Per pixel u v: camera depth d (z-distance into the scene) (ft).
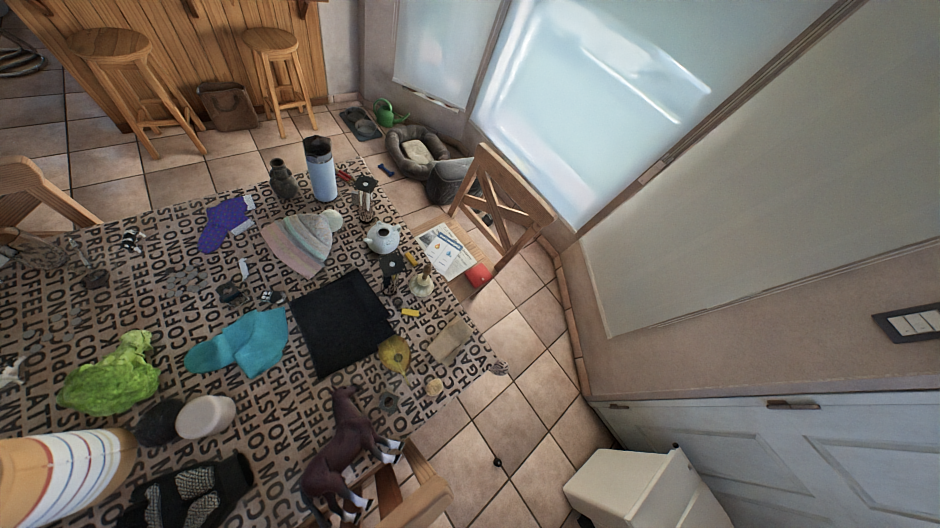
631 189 4.784
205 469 1.593
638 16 3.604
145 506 1.456
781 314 2.653
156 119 5.554
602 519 3.511
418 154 7.388
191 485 1.528
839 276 2.296
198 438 1.744
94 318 1.902
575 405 5.129
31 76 5.458
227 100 5.676
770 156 2.810
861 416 2.166
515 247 4.021
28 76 5.436
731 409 3.062
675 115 3.743
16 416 1.528
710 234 3.334
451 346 2.571
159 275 2.188
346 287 2.576
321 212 2.783
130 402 1.596
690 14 3.190
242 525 1.589
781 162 2.711
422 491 1.624
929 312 1.810
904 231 1.919
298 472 1.808
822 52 2.467
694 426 3.543
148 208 4.757
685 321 3.607
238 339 2.113
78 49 3.664
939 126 1.813
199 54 5.191
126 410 1.703
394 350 2.415
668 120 3.834
